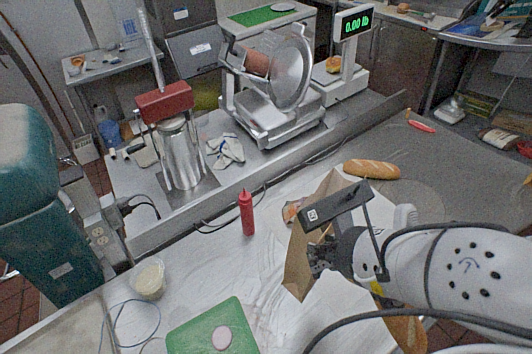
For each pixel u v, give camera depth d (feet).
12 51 8.480
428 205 3.822
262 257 3.470
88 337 2.979
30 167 3.053
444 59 8.154
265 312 3.019
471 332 5.543
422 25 8.260
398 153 4.587
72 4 8.625
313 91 5.081
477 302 0.673
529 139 8.064
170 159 3.996
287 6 11.084
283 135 4.800
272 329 2.898
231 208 4.167
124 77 10.303
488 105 8.733
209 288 3.253
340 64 5.740
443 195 3.919
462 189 3.965
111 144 9.373
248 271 3.358
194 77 8.959
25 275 3.545
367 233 1.230
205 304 3.130
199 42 8.991
